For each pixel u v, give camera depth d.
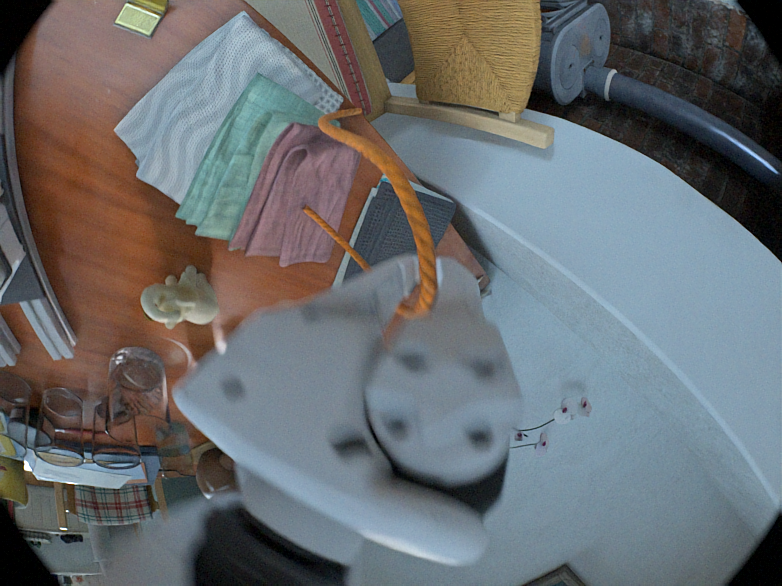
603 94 0.613
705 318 0.193
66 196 0.107
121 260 0.174
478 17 0.232
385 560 0.598
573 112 0.799
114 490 0.386
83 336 0.172
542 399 0.561
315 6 0.270
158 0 0.066
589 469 0.439
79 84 0.069
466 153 0.469
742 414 0.124
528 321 0.638
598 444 0.449
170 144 0.139
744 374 0.138
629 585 0.229
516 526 0.473
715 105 0.416
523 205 0.381
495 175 0.422
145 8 0.067
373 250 0.359
